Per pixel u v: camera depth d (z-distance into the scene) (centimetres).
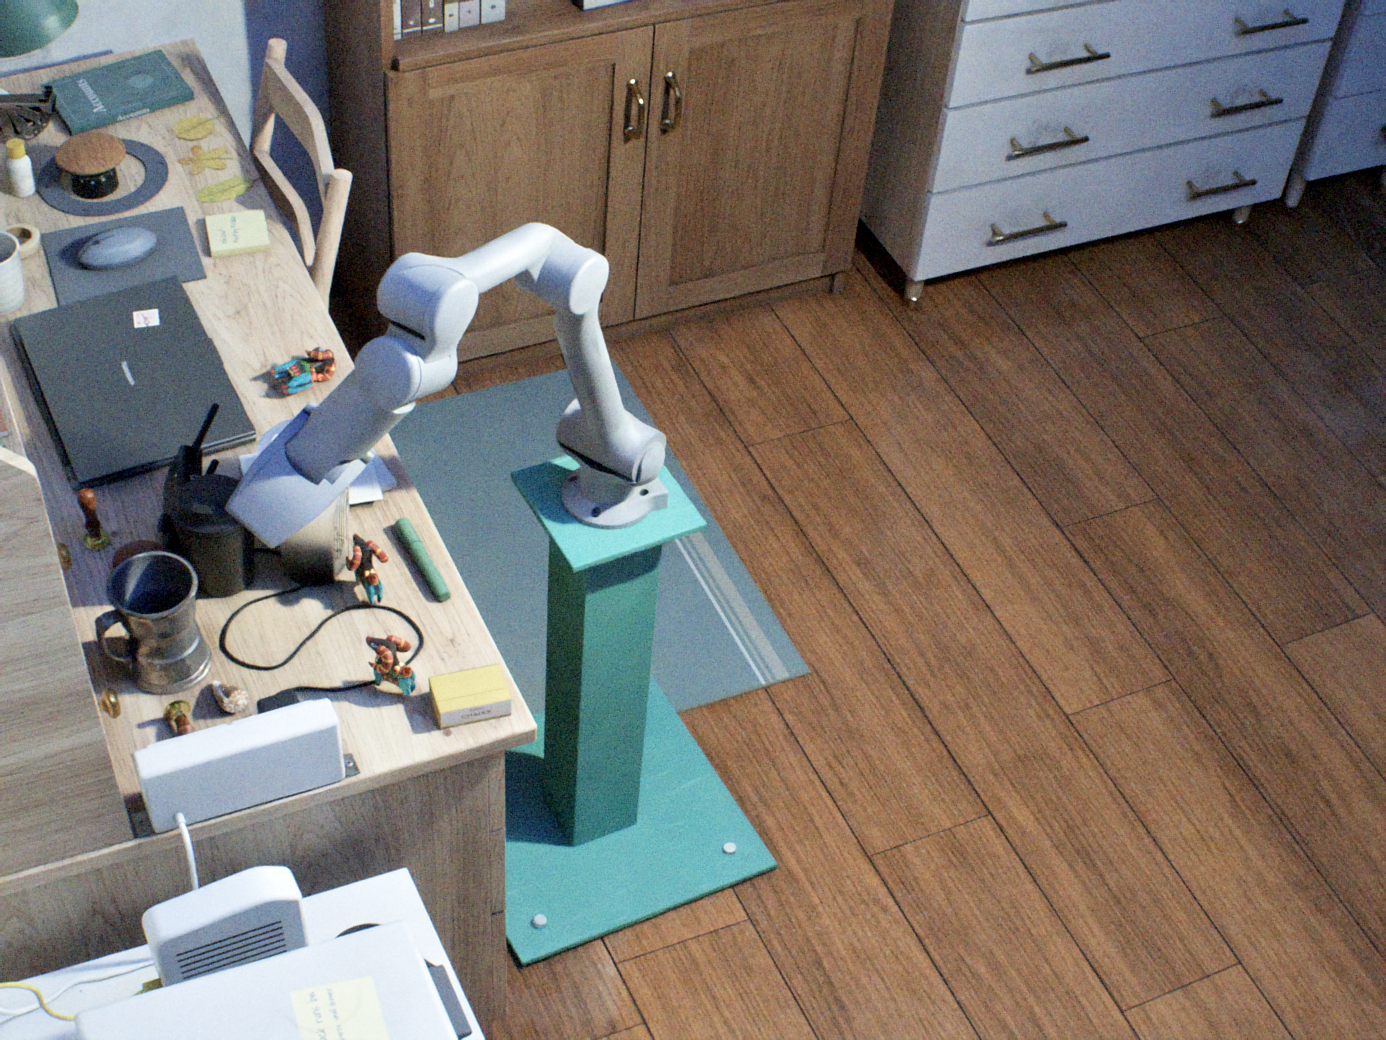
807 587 324.0
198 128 276.9
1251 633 323.2
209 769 192.2
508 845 284.2
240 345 246.6
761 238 353.9
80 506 217.0
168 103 279.5
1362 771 304.8
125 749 203.6
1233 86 357.3
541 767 294.1
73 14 219.5
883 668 313.4
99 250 252.6
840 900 283.4
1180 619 324.4
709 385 355.1
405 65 293.6
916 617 321.1
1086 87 341.6
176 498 211.7
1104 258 387.9
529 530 328.0
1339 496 346.7
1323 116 378.6
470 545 324.8
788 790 296.2
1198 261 389.6
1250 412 360.2
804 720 305.4
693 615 317.8
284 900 187.5
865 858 288.7
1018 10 321.4
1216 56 349.3
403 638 216.4
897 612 321.6
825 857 288.4
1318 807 299.6
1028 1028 270.5
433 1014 180.3
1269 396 363.6
